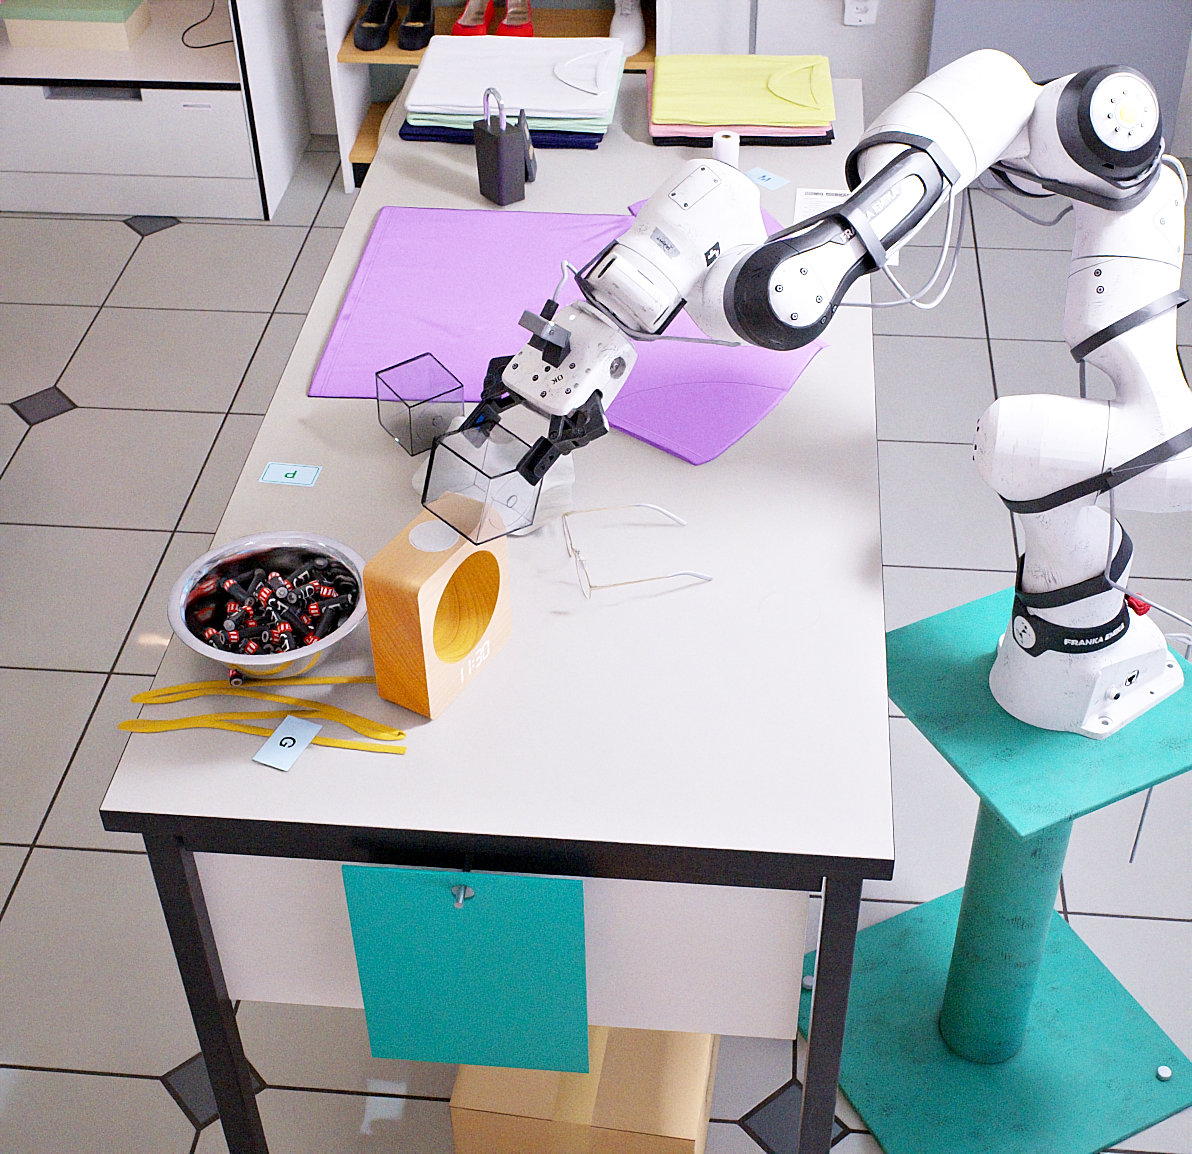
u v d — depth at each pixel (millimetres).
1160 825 2757
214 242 4238
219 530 2000
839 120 2767
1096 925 2610
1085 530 1854
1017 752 1956
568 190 2607
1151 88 1703
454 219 2537
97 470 3536
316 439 2133
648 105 2750
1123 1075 2398
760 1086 2410
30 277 4128
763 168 2648
